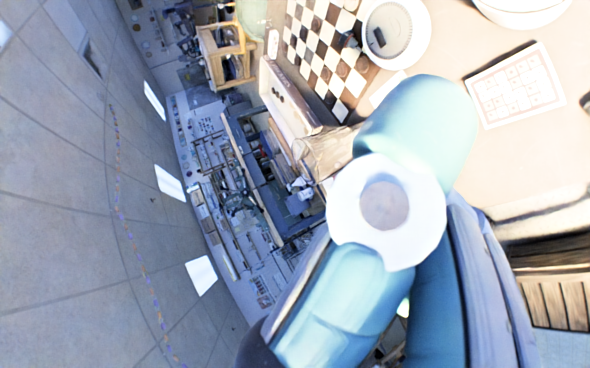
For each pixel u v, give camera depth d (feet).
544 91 0.248
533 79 0.266
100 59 4.501
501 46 0.324
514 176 0.436
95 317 1.825
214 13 9.700
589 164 0.180
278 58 1.756
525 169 0.391
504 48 0.319
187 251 8.057
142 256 4.408
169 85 14.259
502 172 0.479
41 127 1.825
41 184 1.694
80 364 1.003
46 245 1.479
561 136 0.250
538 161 0.340
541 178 0.340
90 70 3.813
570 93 0.190
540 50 0.213
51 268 1.416
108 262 2.919
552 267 0.746
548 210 0.970
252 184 5.704
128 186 5.158
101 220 3.249
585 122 0.170
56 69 2.220
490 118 0.441
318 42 1.121
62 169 2.334
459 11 0.380
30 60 1.355
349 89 1.093
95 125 3.933
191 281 6.797
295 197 7.460
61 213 2.049
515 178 0.434
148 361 2.317
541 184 0.343
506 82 0.345
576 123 0.197
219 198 12.297
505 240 1.509
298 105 1.626
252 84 10.727
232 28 7.717
